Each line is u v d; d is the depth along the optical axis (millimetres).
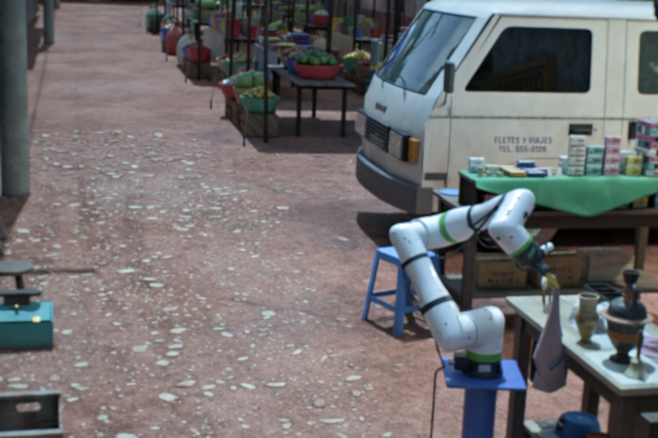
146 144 12408
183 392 5454
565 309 4356
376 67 17300
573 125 8062
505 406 5437
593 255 6799
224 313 6684
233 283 7295
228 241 8364
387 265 7881
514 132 7974
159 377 5623
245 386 5540
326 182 10727
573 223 6408
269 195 10034
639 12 8116
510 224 3813
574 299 4493
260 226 8873
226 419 5142
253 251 8110
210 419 5139
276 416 5204
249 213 9293
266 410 5267
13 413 4799
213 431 5014
